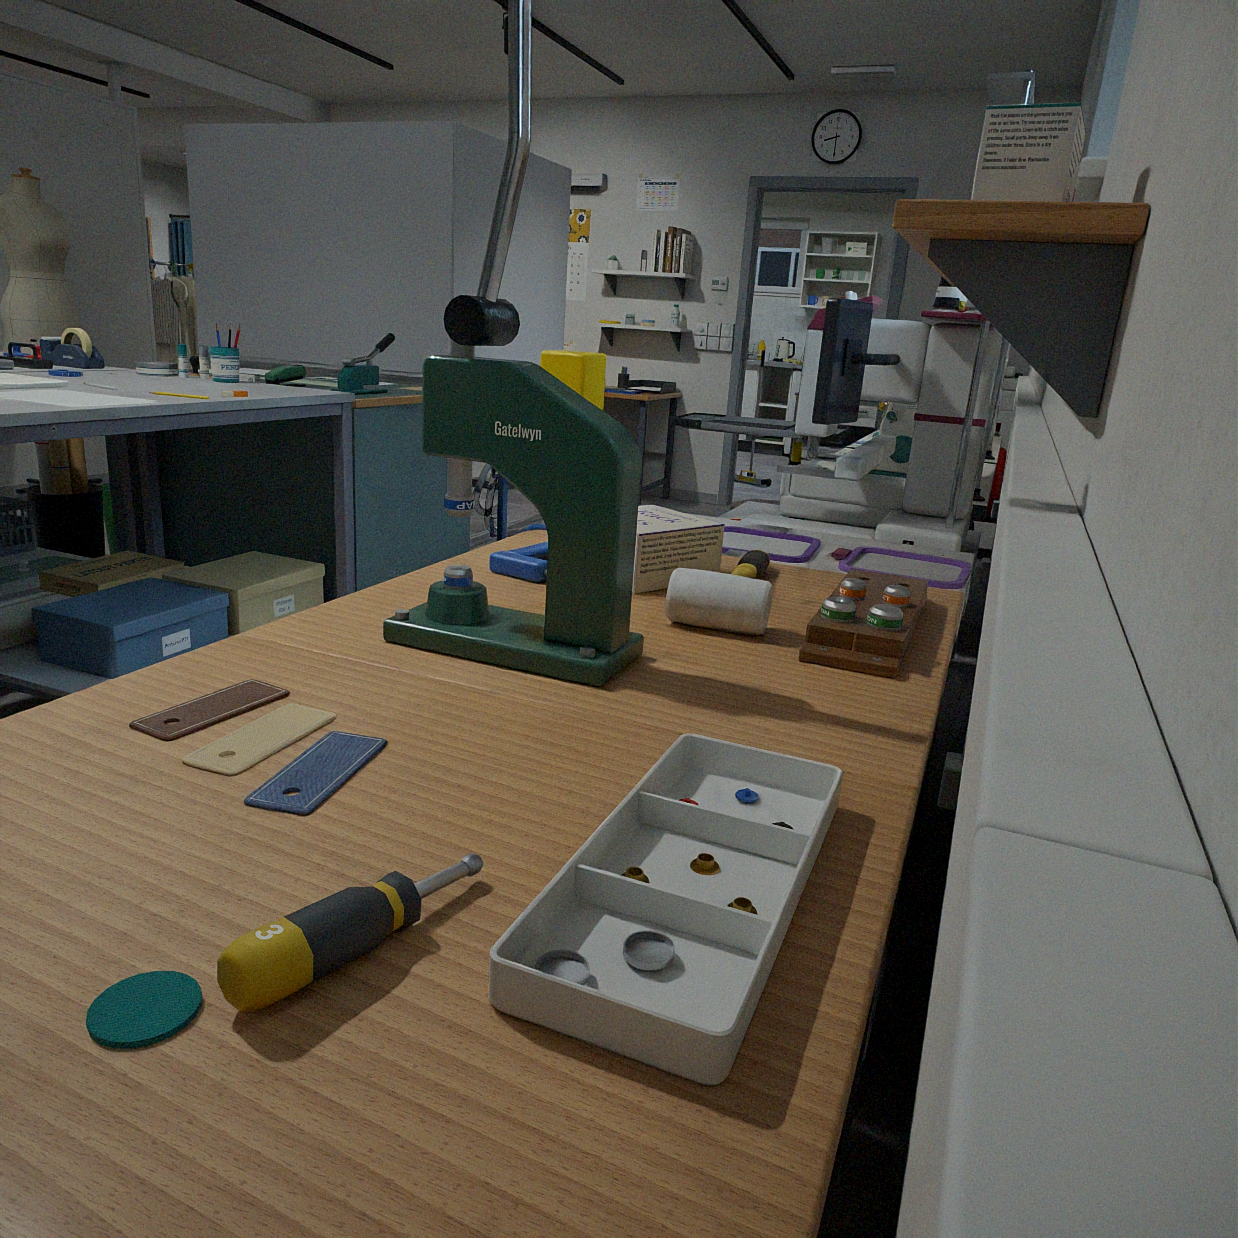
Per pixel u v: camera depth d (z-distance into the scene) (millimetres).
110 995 400
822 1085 382
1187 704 249
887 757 690
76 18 5103
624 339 6559
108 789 571
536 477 782
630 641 838
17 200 4639
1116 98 2027
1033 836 205
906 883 2108
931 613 1072
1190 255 384
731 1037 371
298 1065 374
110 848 511
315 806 564
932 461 1992
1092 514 568
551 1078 376
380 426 2815
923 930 1942
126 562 2702
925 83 5350
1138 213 564
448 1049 387
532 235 4124
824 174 5800
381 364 3832
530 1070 380
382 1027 397
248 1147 336
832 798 566
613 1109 363
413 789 596
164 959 428
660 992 423
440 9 4638
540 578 1080
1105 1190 117
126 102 7445
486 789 603
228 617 2509
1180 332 373
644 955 444
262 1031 390
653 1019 376
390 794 588
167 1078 363
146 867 496
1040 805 217
